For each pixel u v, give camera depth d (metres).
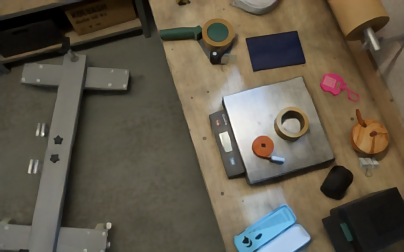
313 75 1.270
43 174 1.847
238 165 1.136
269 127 1.156
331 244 1.102
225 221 1.117
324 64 1.284
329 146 1.141
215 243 1.950
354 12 0.957
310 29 1.326
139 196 2.018
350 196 1.146
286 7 1.352
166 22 1.325
